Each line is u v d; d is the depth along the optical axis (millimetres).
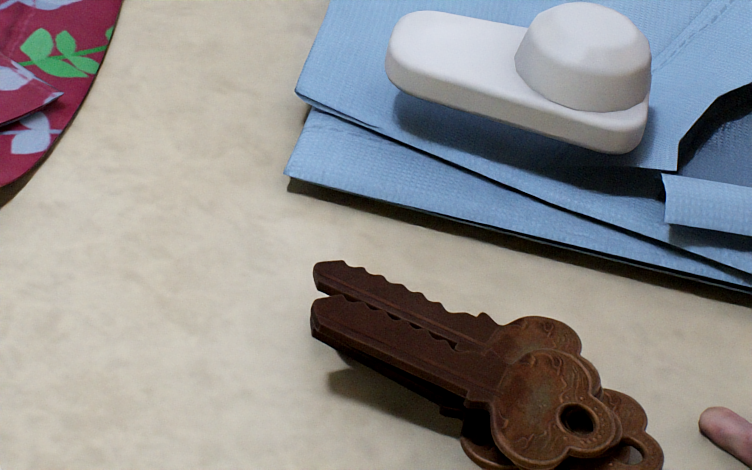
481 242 391
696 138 415
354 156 398
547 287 383
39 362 346
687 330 378
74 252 371
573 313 378
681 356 372
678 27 453
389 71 395
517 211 390
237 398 346
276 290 371
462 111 391
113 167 394
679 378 367
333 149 398
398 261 383
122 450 332
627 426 345
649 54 389
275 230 385
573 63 382
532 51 388
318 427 343
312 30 445
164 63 427
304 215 390
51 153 395
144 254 374
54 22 430
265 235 384
